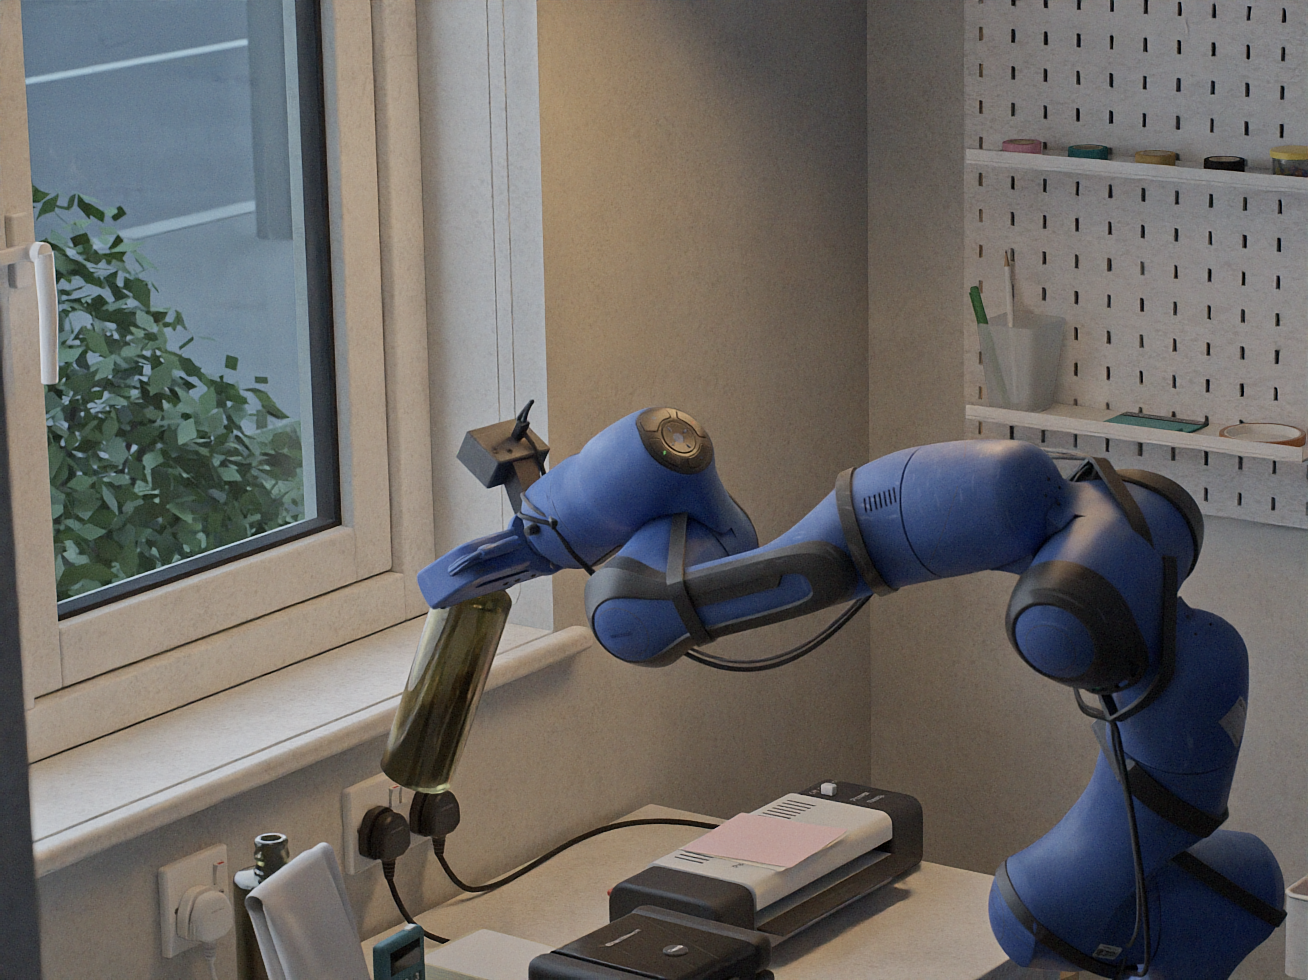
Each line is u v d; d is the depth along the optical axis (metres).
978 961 3.602
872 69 4.252
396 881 3.735
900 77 4.233
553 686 3.911
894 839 3.795
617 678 4.005
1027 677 4.306
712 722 4.166
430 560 3.961
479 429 3.357
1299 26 3.916
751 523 3.271
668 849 3.924
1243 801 4.178
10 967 1.803
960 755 4.382
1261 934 3.217
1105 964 3.188
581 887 3.820
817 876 3.680
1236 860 3.203
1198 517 3.089
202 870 3.478
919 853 3.838
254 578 3.753
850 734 4.411
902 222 4.272
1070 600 2.965
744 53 4.051
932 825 4.426
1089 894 3.146
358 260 3.822
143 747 3.549
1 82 3.381
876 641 4.416
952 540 3.053
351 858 3.659
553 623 3.897
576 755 3.961
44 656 3.521
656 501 3.222
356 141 3.796
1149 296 4.085
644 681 4.047
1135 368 4.114
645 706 4.055
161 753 3.531
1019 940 3.172
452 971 3.475
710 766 4.174
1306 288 3.976
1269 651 4.119
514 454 3.347
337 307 3.823
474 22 3.789
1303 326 3.987
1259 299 4.010
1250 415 4.046
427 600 3.330
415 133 3.850
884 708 4.430
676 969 3.331
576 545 3.284
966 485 3.039
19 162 3.412
